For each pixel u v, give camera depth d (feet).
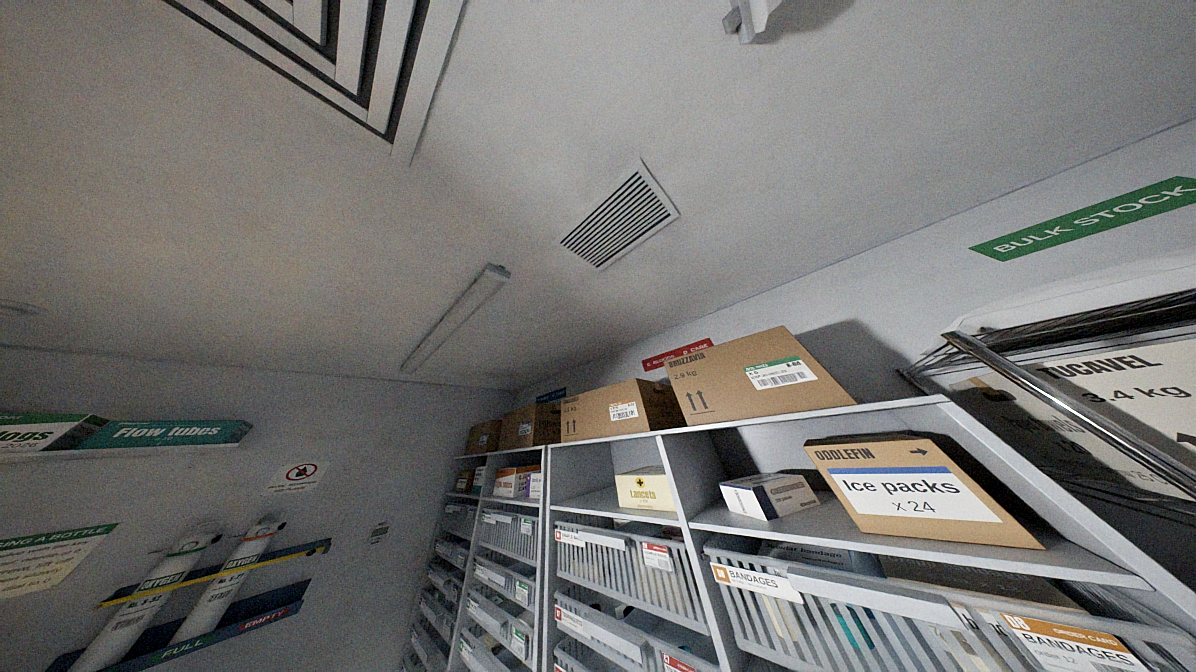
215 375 4.323
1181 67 1.715
